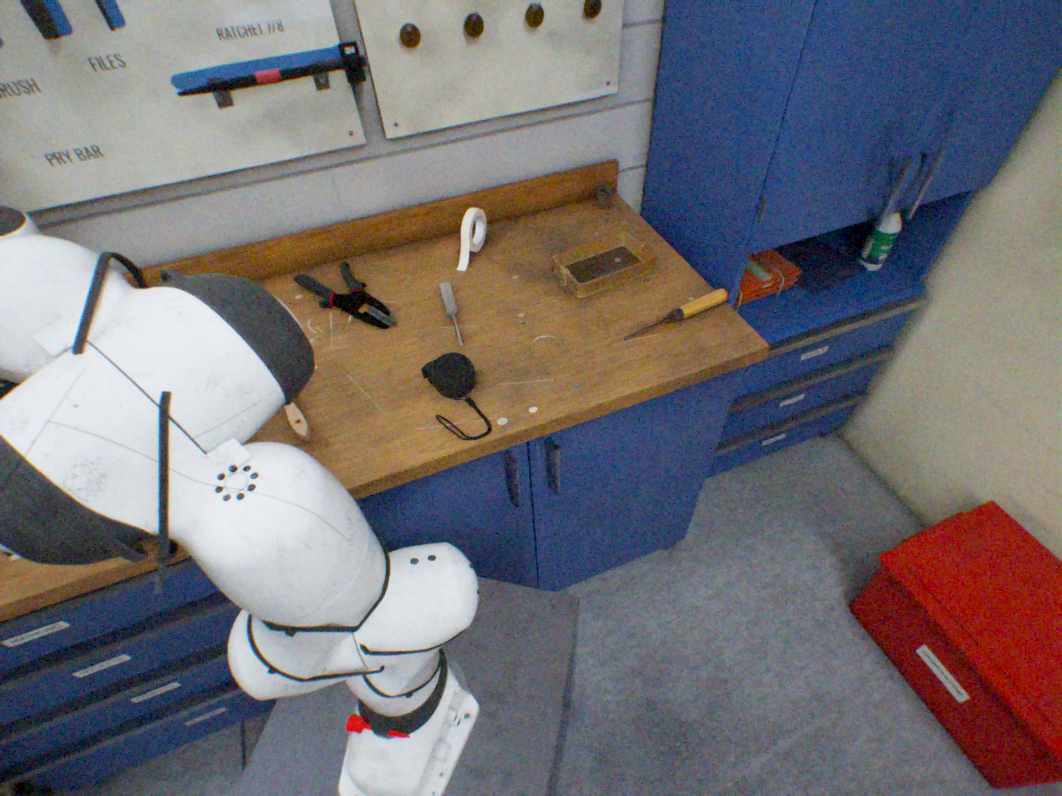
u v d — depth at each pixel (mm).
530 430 950
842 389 1763
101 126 945
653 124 1333
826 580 1690
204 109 983
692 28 1105
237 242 1183
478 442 925
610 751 1419
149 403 329
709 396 1174
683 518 1588
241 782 788
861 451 1959
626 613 1645
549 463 1120
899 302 1502
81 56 875
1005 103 1126
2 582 790
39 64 864
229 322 361
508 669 875
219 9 898
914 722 1439
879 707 1464
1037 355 1335
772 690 1499
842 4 838
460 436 930
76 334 352
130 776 1418
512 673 871
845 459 1972
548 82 1176
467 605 585
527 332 1097
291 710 847
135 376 330
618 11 1130
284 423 965
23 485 298
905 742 1411
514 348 1068
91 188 1001
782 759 1396
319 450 924
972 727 1331
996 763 1300
